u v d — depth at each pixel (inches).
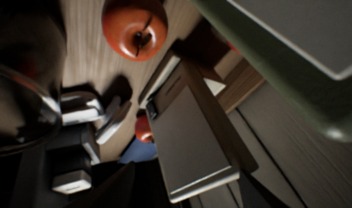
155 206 24.29
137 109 11.57
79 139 9.44
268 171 9.59
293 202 8.43
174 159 7.18
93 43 6.46
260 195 2.54
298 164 8.26
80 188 10.24
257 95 10.30
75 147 9.44
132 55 5.12
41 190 7.77
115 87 8.96
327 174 7.28
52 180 8.73
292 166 8.50
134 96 10.20
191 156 6.31
